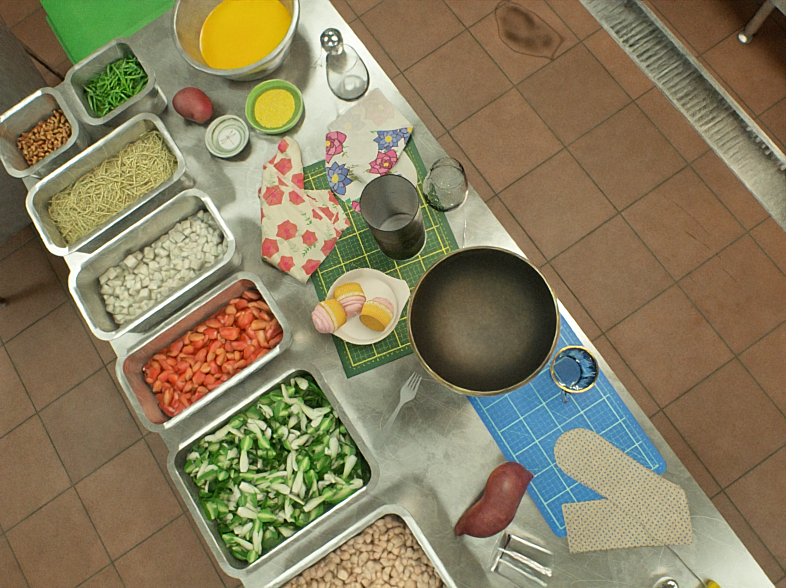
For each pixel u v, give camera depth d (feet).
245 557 3.178
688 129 6.318
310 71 3.971
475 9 6.855
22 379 6.568
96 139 4.045
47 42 7.400
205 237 3.644
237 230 3.806
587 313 6.061
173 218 3.628
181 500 6.128
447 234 3.646
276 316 3.329
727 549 3.160
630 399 3.360
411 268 3.629
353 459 3.187
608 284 6.095
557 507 3.281
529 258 6.232
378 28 6.939
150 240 3.675
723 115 6.313
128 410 6.371
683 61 6.489
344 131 3.838
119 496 6.203
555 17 6.730
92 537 6.150
